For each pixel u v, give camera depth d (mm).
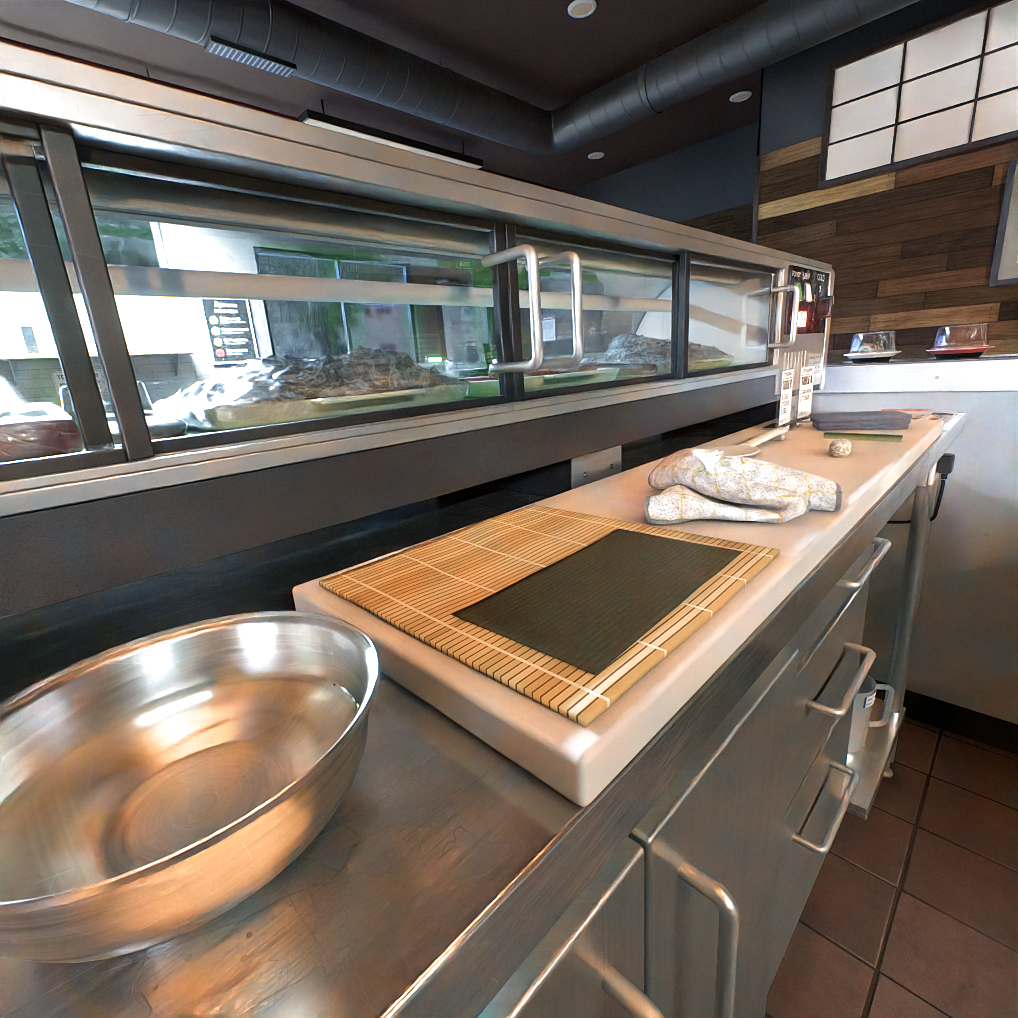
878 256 3177
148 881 133
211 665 257
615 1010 351
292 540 575
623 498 554
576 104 3623
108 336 290
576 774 201
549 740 210
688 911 427
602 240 612
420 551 422
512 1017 264
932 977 935
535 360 475
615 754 214
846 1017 889
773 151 3432
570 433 586
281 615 263
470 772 229
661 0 2840
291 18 2478
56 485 277
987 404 1249
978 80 2670
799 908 915
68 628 398
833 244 3319
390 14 2795
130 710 237
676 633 273
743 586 328
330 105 3689
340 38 2649
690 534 419
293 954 161
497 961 177
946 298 3004
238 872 148
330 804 175
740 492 450
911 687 1505
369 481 414
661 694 238
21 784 197
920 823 1230
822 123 3213
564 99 3846
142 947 145
